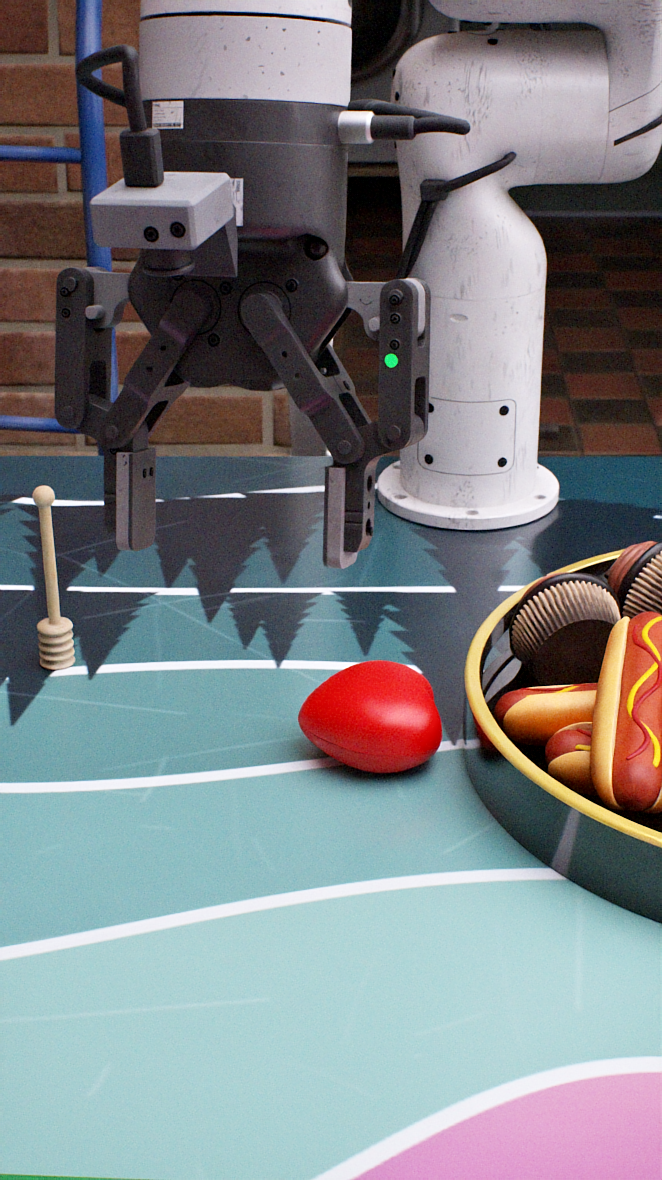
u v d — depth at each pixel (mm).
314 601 1186
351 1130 752
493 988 834
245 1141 747
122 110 2090
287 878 911
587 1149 742
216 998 828
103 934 871
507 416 1270
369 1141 747
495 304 1232
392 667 1015
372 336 681
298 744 1026
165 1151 742
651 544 1102
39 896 899
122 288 708
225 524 1295
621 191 5296
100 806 971
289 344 678
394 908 889
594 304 4569
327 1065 788
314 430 2248
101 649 1128
